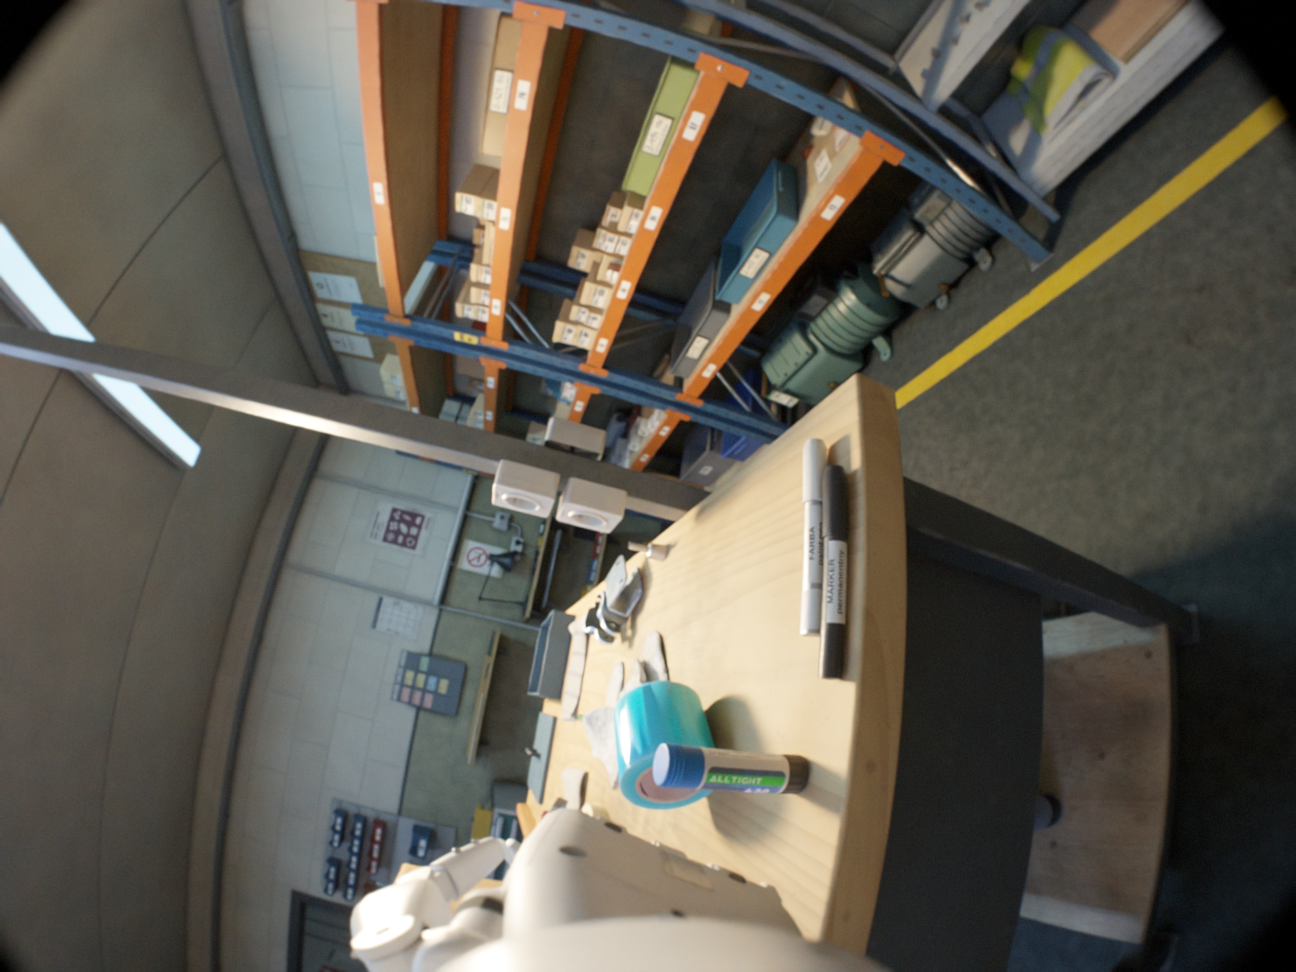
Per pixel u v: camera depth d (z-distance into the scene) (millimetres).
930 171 881
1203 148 459
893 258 1333
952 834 344
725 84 817
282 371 2655
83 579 1279
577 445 613
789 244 1218
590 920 70
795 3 885
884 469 314
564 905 74
